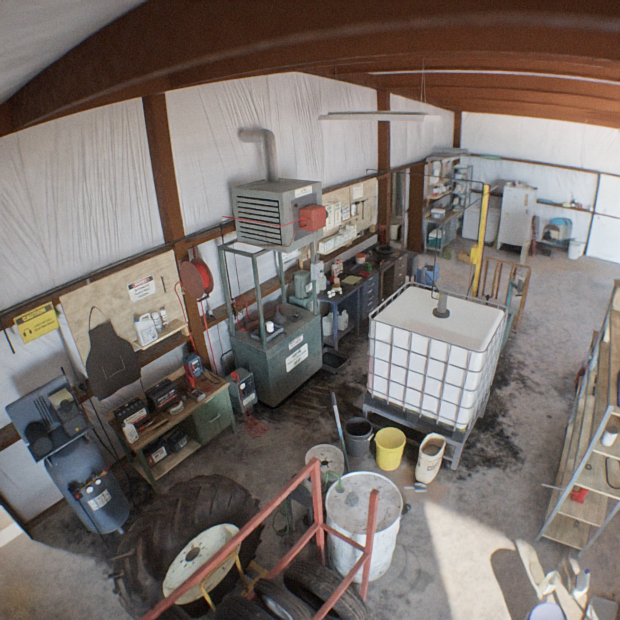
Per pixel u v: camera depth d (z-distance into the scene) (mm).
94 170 3146
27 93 1895
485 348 3327
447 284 7873
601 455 2715
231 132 4293
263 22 788
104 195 3302
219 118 4100
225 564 2666
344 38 2166
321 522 2433
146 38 1048
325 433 4505
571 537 2800
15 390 2954
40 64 1258
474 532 3167
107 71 1250
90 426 2869
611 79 3098
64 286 2988
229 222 4343
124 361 3593
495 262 8805
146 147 3505
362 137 6488
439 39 1843
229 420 4381
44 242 2945
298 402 5017
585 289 7355
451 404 3603
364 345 6106
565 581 2524
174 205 3736
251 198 3907
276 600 1744
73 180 3018
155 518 2102
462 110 9575
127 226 3585
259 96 4476
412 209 9038
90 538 3169
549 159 8863
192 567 2499
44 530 3165
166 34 989
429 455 3734
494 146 9630
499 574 2742
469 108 9436
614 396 2306
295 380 5061
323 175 5910
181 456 4001
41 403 2697
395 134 7394
